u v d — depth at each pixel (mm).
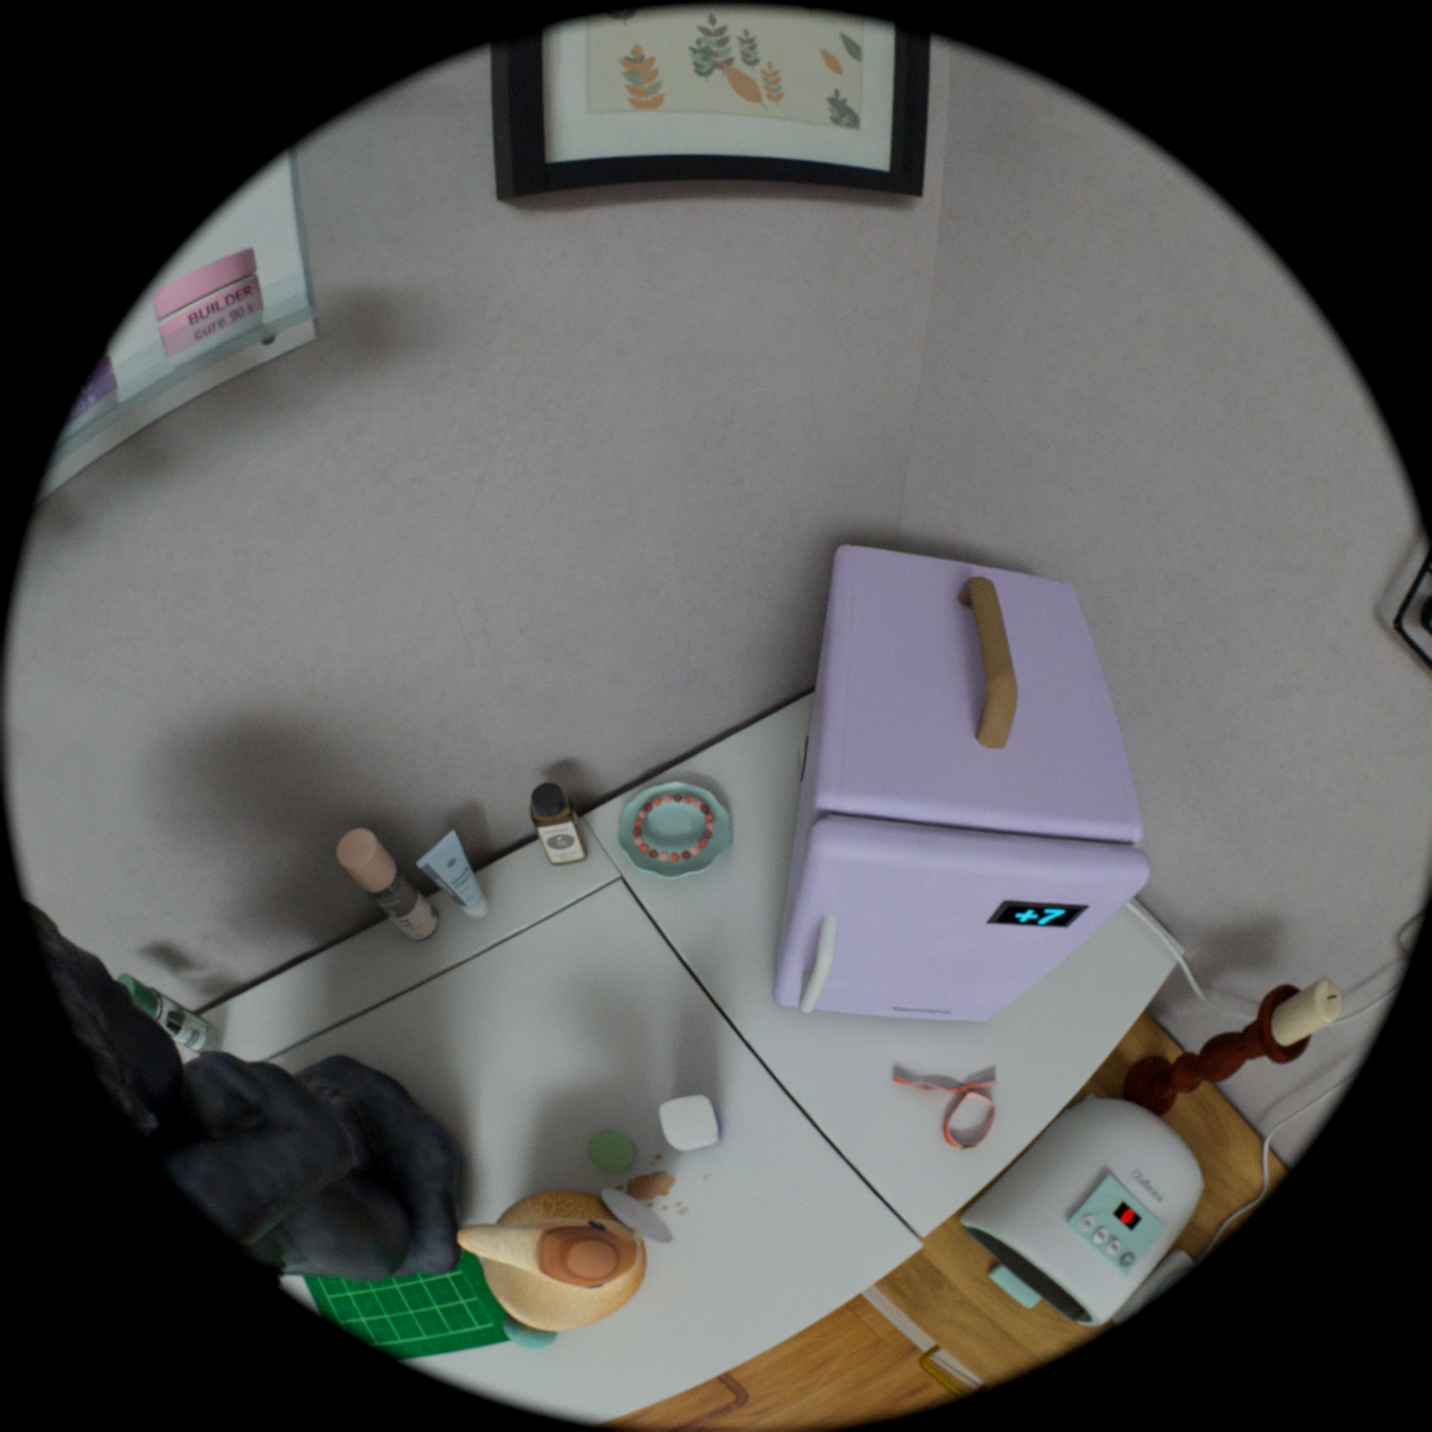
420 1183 323
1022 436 454
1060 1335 316
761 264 352
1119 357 342
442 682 431
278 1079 224
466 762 494
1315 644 303
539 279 285
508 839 587
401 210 210
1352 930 315
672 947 524
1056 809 291
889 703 336
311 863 447
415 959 492
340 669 370
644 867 545
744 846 578
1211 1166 409
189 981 414
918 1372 637
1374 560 235
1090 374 371
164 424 201
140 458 201
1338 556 262
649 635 531
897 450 558
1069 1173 392
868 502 584
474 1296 296
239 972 454
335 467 288
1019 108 258
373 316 244
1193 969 500
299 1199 180
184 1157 144
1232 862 429
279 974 464
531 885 547
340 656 364
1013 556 526
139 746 287
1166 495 369
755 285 362
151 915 352
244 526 270
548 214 257
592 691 532
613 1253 244
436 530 356
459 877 480
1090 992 468
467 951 501
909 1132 403
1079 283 331
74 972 130
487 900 528
